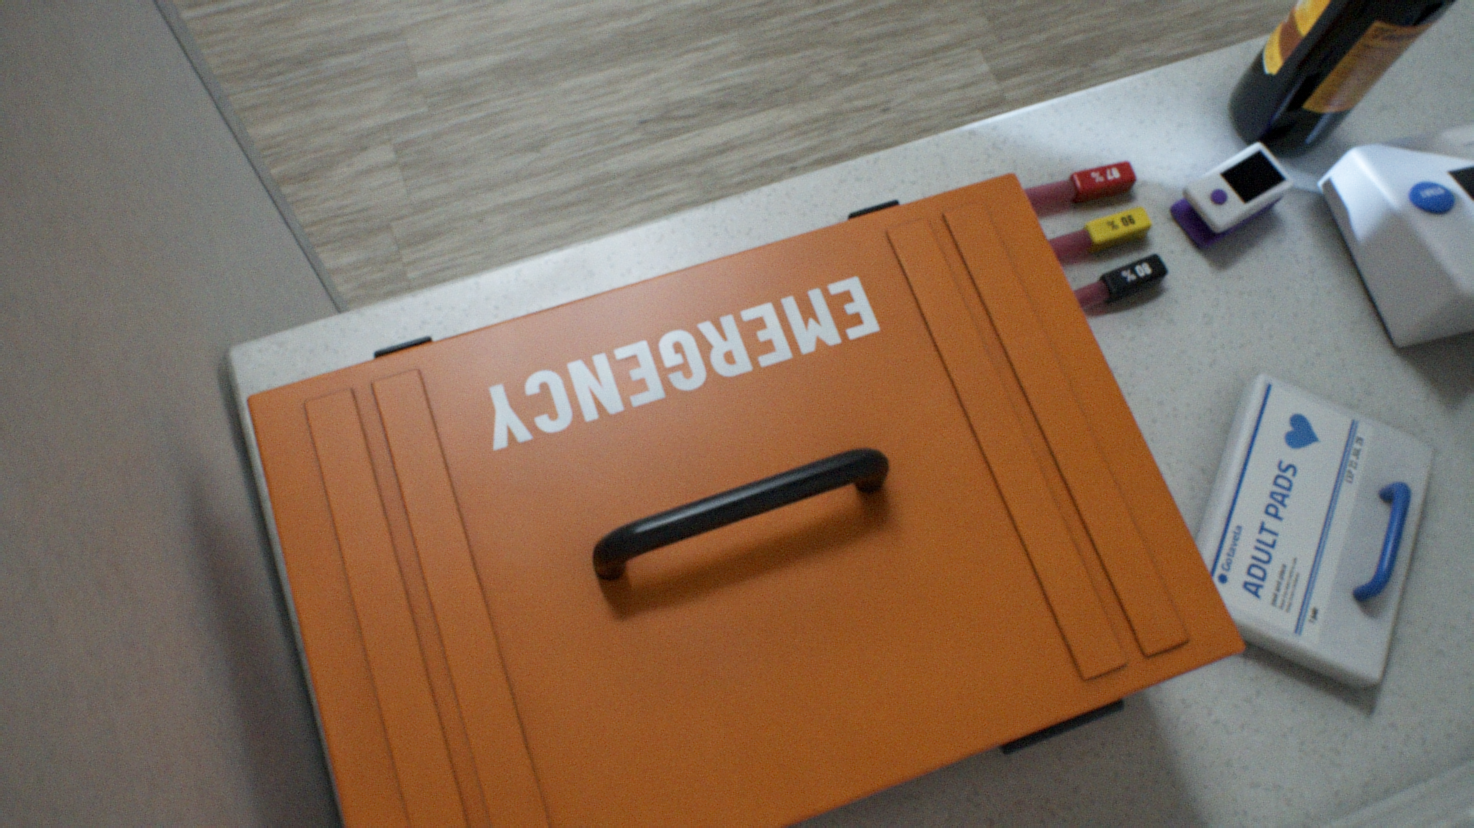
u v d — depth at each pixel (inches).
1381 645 24.81
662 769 19.36
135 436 19.39
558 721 19.51
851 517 21.03
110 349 19.58
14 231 17.06
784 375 21.88
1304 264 28.95
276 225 42.33
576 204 67.32
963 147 29.47
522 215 66.86
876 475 20.18
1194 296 28.45
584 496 20.85
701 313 22.20
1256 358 27.98
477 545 20.43
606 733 19.50
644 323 22.06
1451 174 27.45
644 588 20.36
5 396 14.91
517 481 20.86
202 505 21.87
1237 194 28.05
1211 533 25.47
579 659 19.88
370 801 18.91
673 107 69.95
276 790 20.65
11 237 16.87
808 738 19.68
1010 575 20.85
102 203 21.87
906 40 72.67
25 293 16.70
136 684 16.04
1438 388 28.02
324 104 68.50
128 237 22.85
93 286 19.78
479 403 21.31
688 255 27.95
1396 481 25.50
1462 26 31.79
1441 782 24.73
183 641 18.44
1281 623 24.81
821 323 22.27
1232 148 29.97
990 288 22.66
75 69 23.03
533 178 67.72
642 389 21.61
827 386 21.86
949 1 73.89
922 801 24.05
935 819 23.95
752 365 21.91
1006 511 21.25
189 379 23.86
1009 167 29.35
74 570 15.26
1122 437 21.89
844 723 19.80
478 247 66.00
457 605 19.96
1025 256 23.06
